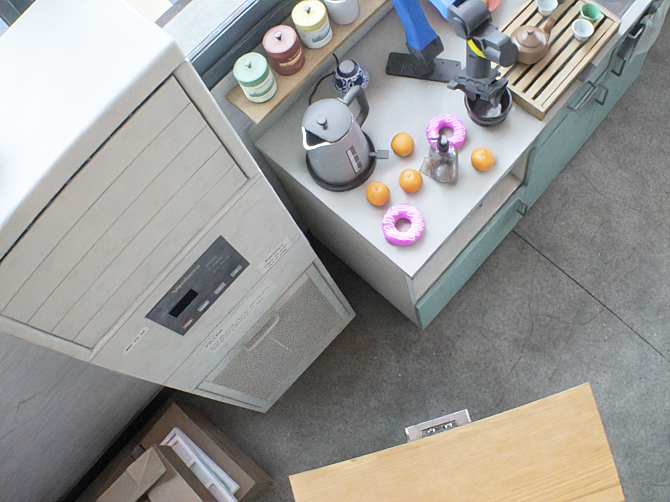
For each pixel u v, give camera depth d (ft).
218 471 6.917
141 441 7.252
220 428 7.962
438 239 5.380
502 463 4.970
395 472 5.073
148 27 2.835
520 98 5.511
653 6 6.011
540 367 7.626
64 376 5.940
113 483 6.474
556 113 5.575
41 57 2.902
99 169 2.970
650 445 7.120
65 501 7.659
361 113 5.552
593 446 4.893
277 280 5.505
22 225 2.751
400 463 5.090
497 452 5.003
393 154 5.666
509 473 4.937
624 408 7.312
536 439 4.985
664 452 7.061
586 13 5.625
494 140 5.571
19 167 2.717
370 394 7.833
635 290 7.715
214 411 8.038
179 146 3.348
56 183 2.771
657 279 7.709
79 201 2.997
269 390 7.433
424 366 7.841
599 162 8.281
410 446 5.119
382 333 8.037
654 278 7.719
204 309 4.778
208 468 6.899
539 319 7.801
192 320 4.717
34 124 2.776
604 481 4.792
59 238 3.044
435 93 5.789
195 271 4.308
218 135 3.554
